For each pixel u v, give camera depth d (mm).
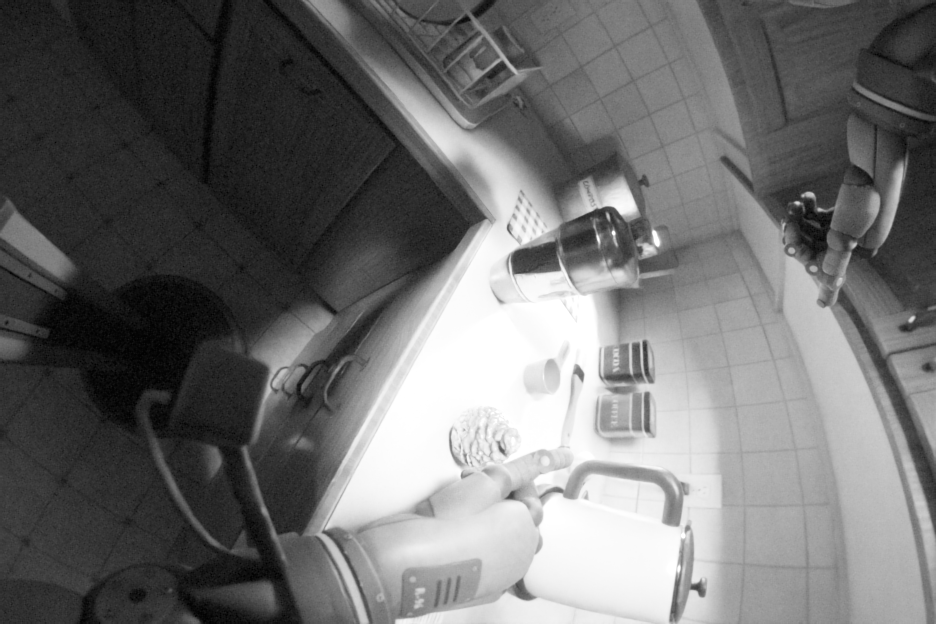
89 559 299
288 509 233
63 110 385
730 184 674
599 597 212
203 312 606
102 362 294
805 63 235
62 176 414
